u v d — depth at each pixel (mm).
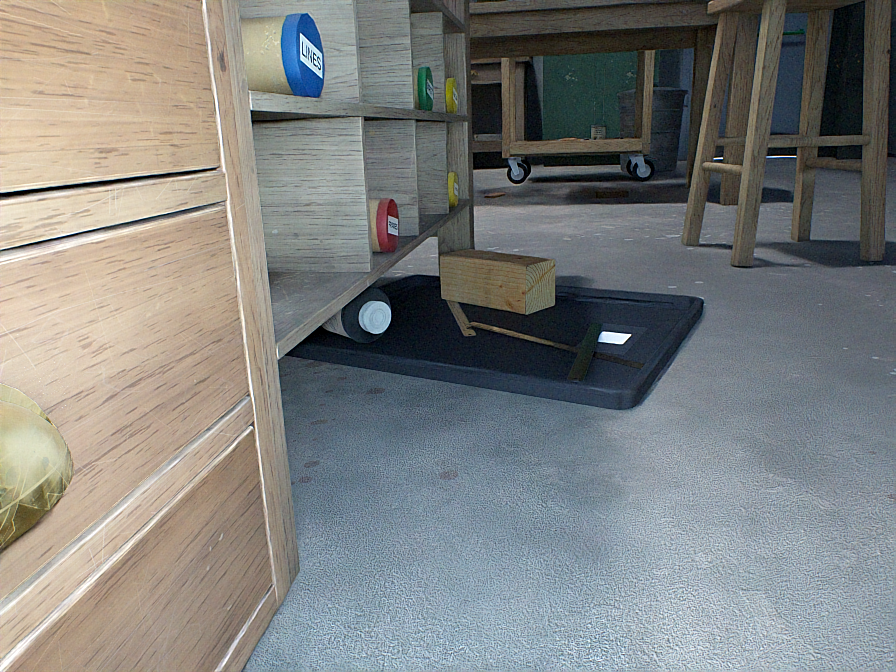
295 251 711
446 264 1305
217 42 324
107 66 247
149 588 277
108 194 248
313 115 580
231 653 348
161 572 285
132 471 265
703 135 1737
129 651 264
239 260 349
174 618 295
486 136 5654
